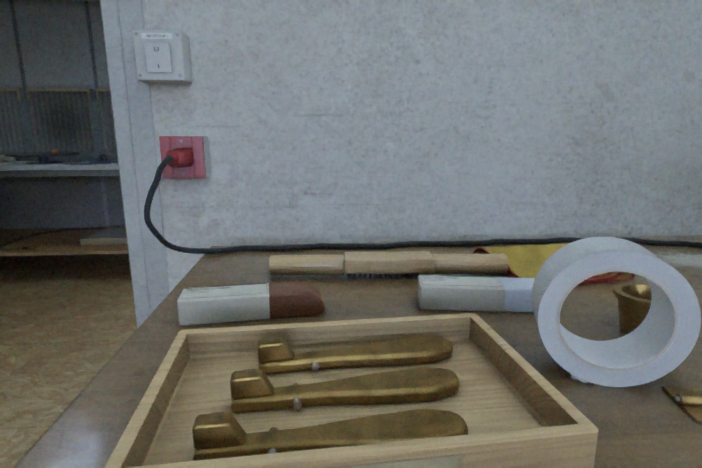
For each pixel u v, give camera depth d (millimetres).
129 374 362
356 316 477
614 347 369
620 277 600
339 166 875
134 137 827
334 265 597
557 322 344
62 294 2862
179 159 757
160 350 403
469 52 850
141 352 399
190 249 725
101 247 3158
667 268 316
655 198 948
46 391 1777
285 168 867
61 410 1654
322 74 836
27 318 2487
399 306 505
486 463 240
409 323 395
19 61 3333
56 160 3453
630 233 960
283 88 835
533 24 849
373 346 368
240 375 295
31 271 3348
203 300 450
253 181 867
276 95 837
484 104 874
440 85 859
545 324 347
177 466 220
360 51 833
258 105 838
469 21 838
